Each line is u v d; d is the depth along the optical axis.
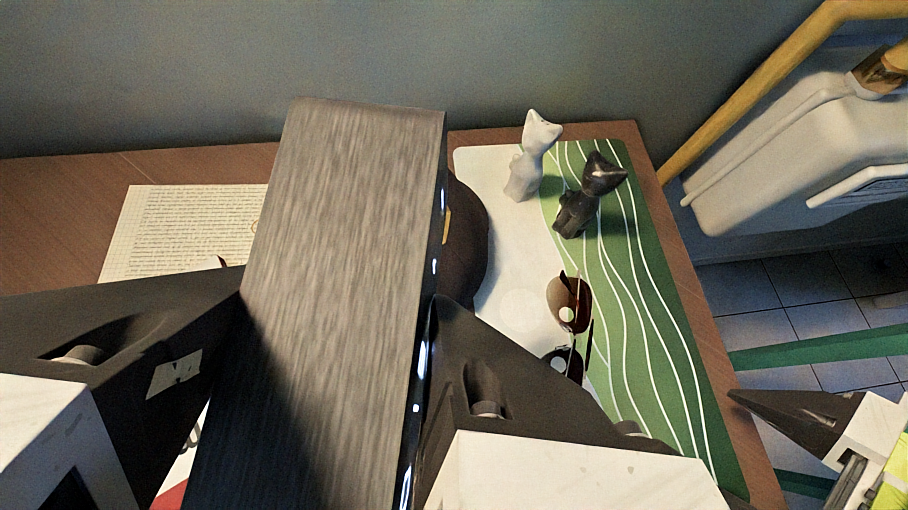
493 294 0.389
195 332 0.072
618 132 0.488
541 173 0.406
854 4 0.319
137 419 0.059
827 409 0.248
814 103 0.386
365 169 0.098
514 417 0.063
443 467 0.059
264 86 0.396
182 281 0.085
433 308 0.113
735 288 1.362
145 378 0.060
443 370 0.076
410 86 0.424
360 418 0.081
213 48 0.349
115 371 0.052
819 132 0.387
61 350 0.055
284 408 0.081
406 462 0.100
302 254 0.091
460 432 0.054
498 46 0.391
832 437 0.238
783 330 1.313
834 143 0.376
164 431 0.069
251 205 0.409
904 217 1.201
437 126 0.102
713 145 0.521
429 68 0.405
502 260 0.405
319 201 0.095
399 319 0.087
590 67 0.435
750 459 0.347
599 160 0.333
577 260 0.412
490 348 0.088
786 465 1.144
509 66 0.417
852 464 0.230
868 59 0.364
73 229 0.384
